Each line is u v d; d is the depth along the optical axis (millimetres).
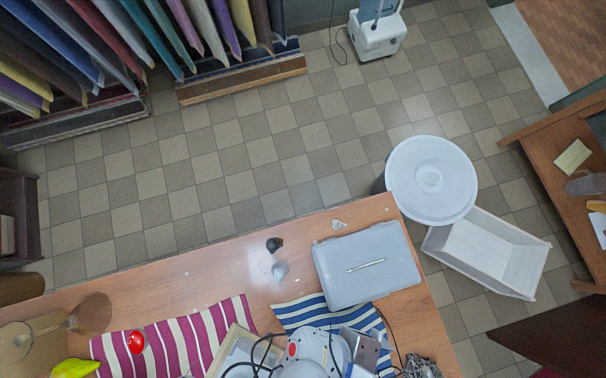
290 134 1727
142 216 1610
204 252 700
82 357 644
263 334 651
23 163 1704
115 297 676
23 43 1057
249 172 1668
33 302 676
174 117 1769
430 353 635
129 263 1544
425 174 1150
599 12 1937
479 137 1705
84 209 1625
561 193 1440
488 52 1860
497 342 1350
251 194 1634
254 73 1705
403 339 643
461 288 1485
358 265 608
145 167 1686
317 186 1641
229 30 1134
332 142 1709
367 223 713
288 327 653
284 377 323
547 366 1078
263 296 672
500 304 1462
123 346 648
